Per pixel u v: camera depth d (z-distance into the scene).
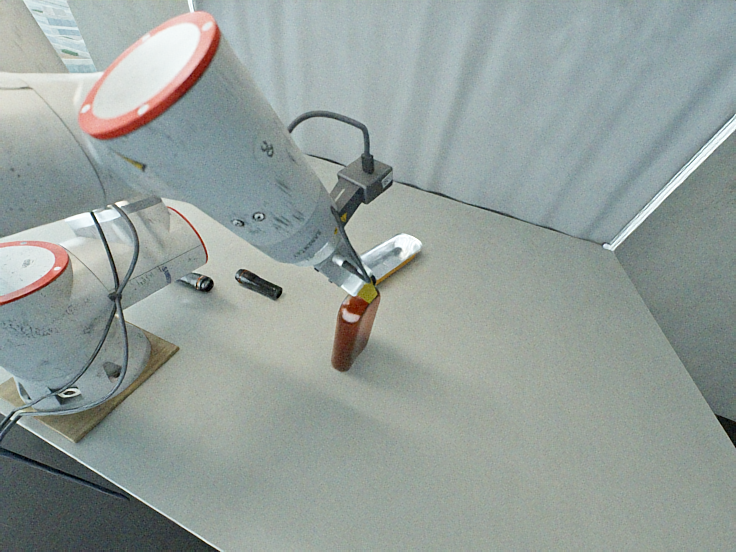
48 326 0.315
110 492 0.559
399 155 1.155
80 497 0.912
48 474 0.941
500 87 0.908
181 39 0.124
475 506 0.389
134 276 0.377
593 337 0.679
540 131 0.940
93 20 1.418
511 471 0.429
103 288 0.351
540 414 0.507
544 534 0.378
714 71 0.732
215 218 0.172
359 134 1.157
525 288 0.785
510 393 0.529
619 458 0.471
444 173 1.151
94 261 0.347
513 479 0.421
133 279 0.377
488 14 0.824
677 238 1.104
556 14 0.778
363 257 0.716
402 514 0.370
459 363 0.561
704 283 1.168
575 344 0.652
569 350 0.635
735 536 0.414
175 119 0.112
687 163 0.841
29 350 0.315
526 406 0.514
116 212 0.358
